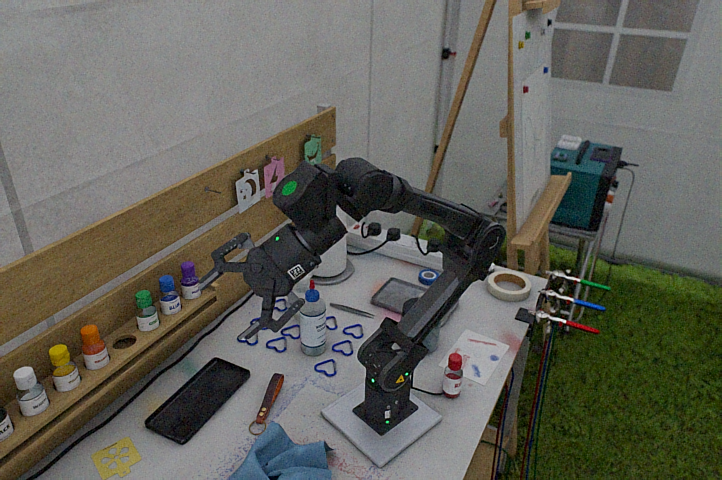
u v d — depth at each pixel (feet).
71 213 3.796
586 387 7.160
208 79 4.627
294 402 3.616
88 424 3.442
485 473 5.346
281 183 2.501
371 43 7.002
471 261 3.097
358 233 5.257
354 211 2.597
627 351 7.797
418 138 9.279
